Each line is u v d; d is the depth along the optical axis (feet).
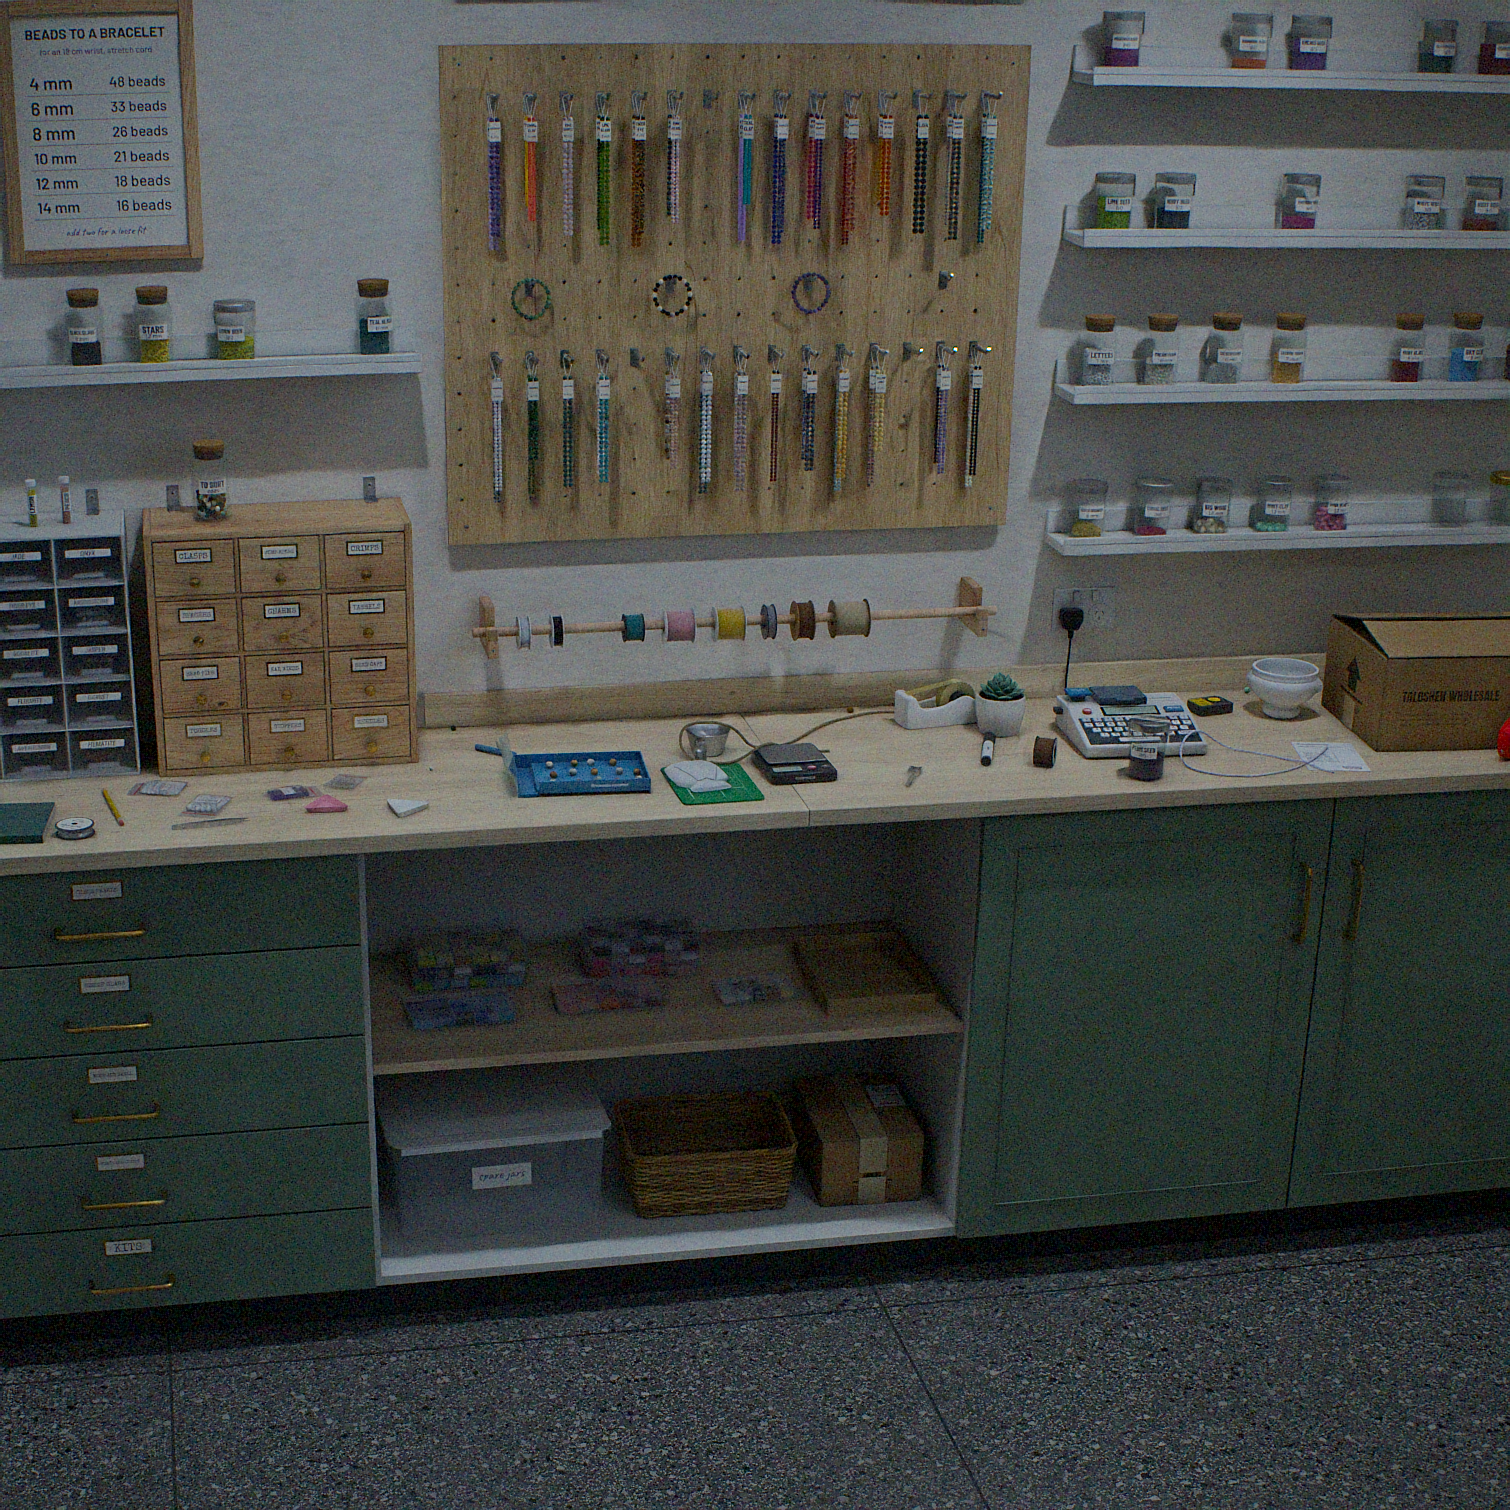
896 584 14.542
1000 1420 13.313
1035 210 13.806
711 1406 13.427
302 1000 13.125
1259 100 13.773
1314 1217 15.135
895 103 13.352
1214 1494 12.698
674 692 14.507
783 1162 14.471
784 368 13.830
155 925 12.813
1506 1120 14.824
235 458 13.570
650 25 13.045
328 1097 13.373
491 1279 14.269
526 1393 13.529
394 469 13.753
